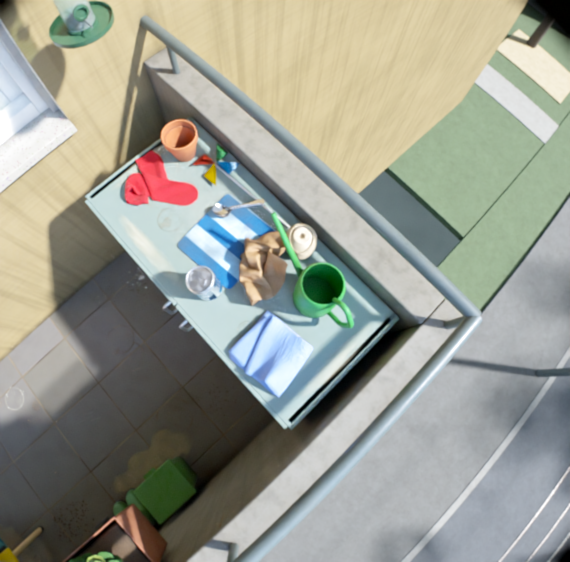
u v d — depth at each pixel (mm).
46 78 837
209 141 1021
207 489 1368
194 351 1678
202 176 992
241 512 732
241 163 1014
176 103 1068
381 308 910
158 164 985
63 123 985
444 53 3075
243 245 939
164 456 1559
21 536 1436
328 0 1395
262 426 1602
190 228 953
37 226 1214
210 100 987
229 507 835
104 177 1294
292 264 934
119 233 945
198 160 983
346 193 773
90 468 1533
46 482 1508
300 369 868
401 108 3477
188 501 1491
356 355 879
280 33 1368
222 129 963
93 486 1514
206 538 743
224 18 1110
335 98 2220
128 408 1606
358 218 906
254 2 1140
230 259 929
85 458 1543
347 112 2547
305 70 1720
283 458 839
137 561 783
